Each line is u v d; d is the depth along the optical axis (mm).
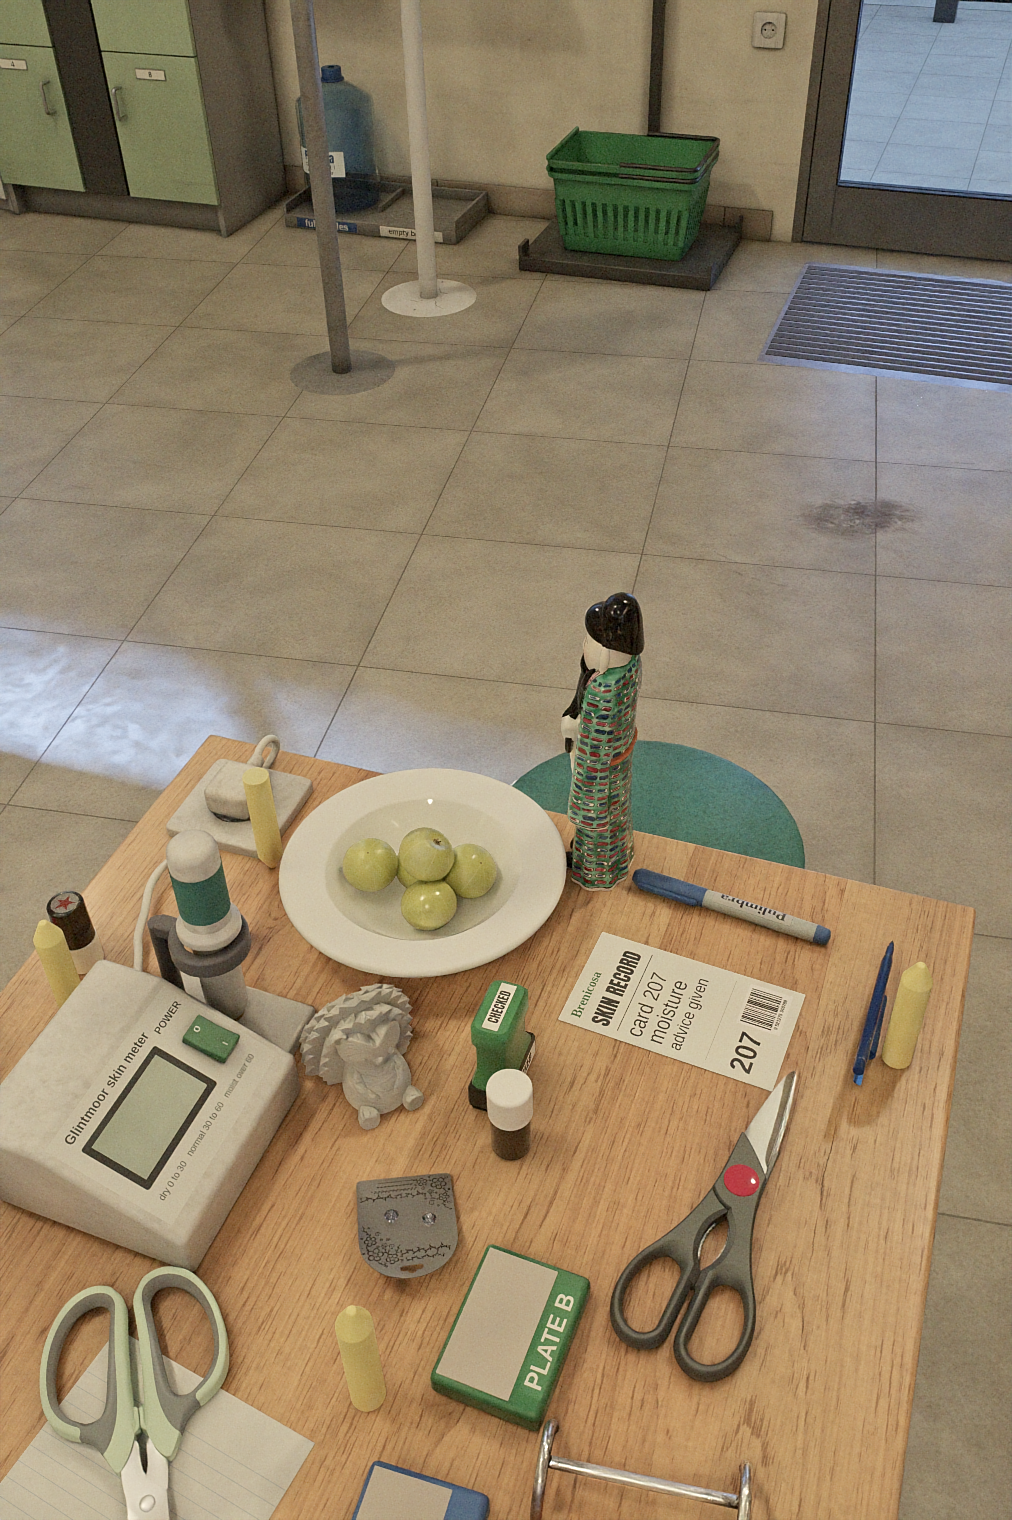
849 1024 847
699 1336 698
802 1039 839
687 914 920
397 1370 688
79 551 2707
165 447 3033
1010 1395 1402
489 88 3904
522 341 3416
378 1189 761
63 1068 745
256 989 860
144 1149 727
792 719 2248
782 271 3721
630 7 3640
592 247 3744
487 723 2260
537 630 2460
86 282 3791
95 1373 691
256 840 940
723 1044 836
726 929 909
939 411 3069
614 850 920
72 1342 704
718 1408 670
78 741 2252
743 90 3673
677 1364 687
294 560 2661
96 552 2703
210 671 2391
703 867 954
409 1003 868
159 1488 640
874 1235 738
